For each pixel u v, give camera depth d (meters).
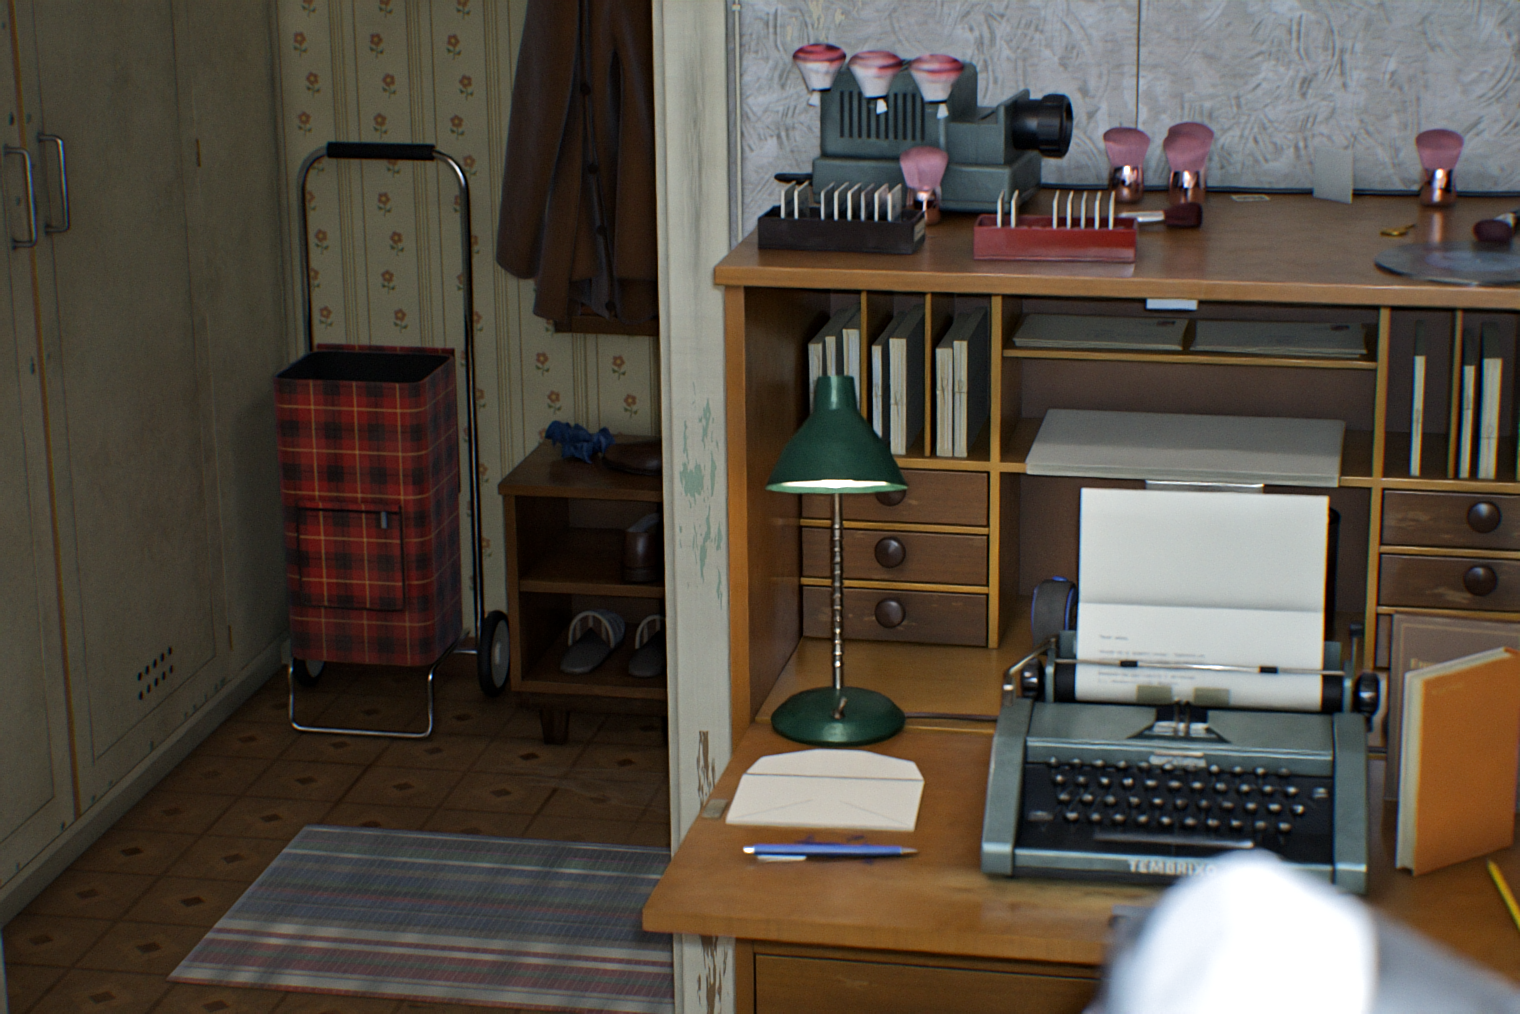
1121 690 2.638
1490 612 2.937
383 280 5.113
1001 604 3.060
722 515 3.260
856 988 2.900
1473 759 2.488
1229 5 3.016
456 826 4.614
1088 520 2.635
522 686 4.897
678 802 3.379
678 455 3.251
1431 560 2.934
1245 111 3.042
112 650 4.494
